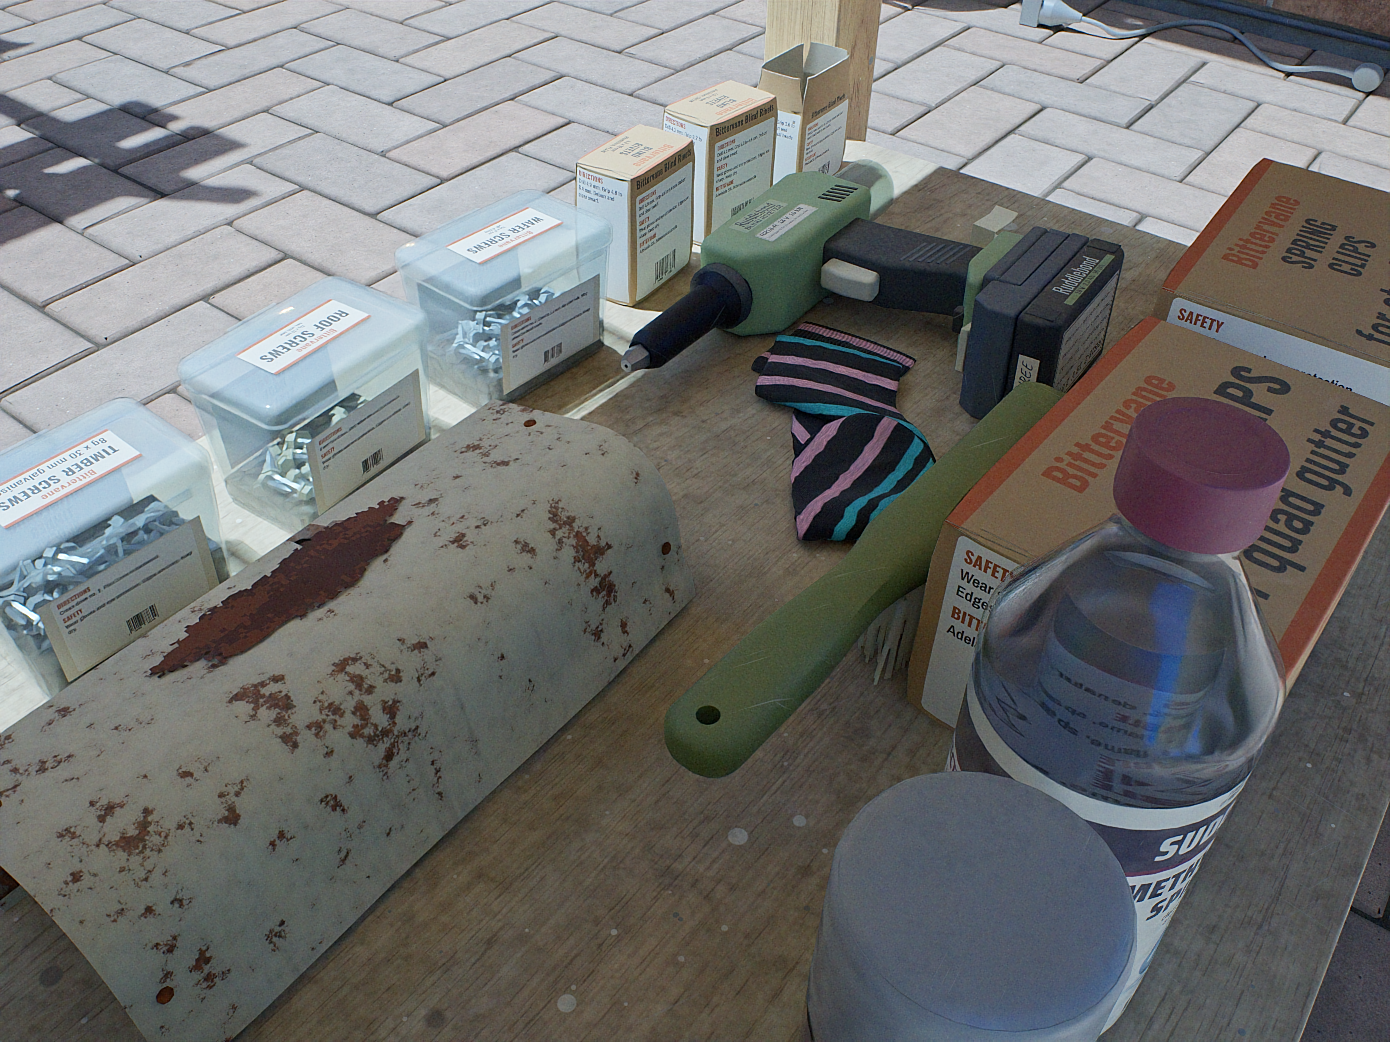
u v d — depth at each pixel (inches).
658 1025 16.84
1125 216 54.77
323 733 17.01
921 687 20.86
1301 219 26.69
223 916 15.88
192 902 15.48
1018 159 59.25
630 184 29.03
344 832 17.33
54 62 67.27
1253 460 10.98
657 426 27.46
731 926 18.03
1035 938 9.34
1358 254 25.52
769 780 20.09
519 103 63.26
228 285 48.87
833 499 24.90
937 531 20.54
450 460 21.84
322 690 17.29
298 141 59.16
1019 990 9.01
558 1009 16.98
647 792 19.86
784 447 26.96
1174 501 10.93
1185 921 18.19
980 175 57.75
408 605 18.55
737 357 29.66
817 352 29.05
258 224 52.52
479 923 17.98
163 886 15.24
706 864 18.84
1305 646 16.70
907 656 21.93
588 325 28.62
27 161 57.12
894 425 26.53
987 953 9.24
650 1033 16.75
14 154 57.83
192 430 41.21
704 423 27.58
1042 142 61.26
